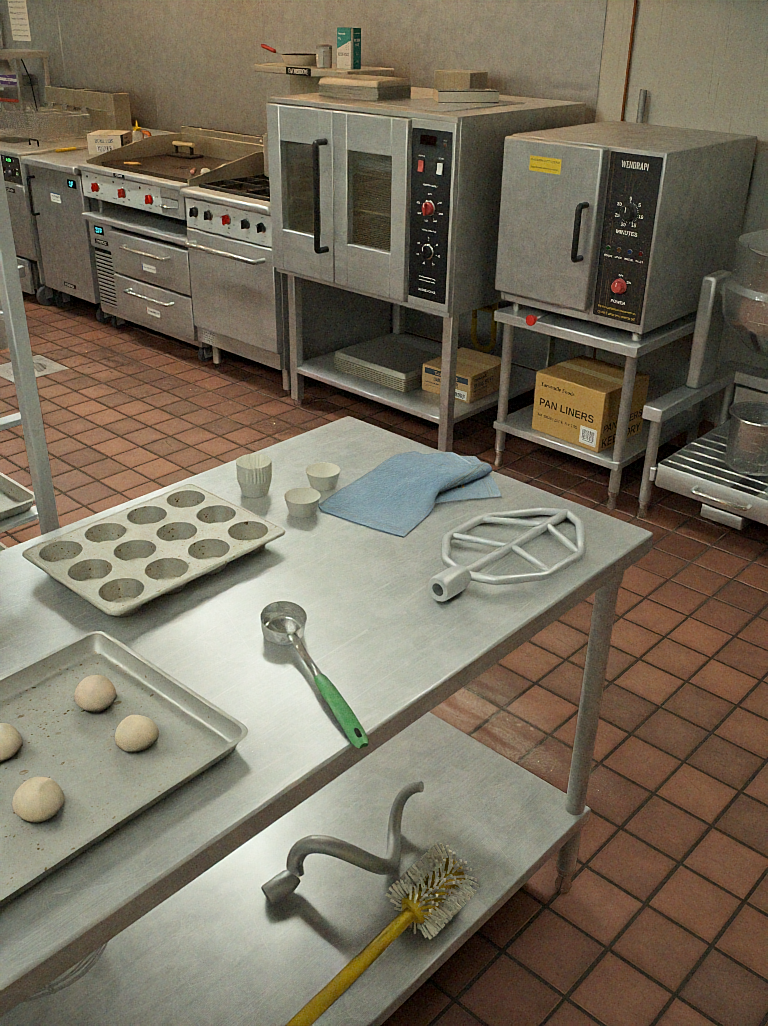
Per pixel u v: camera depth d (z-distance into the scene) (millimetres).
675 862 2194
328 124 3750
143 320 5233
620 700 2701
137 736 1181
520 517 1749
